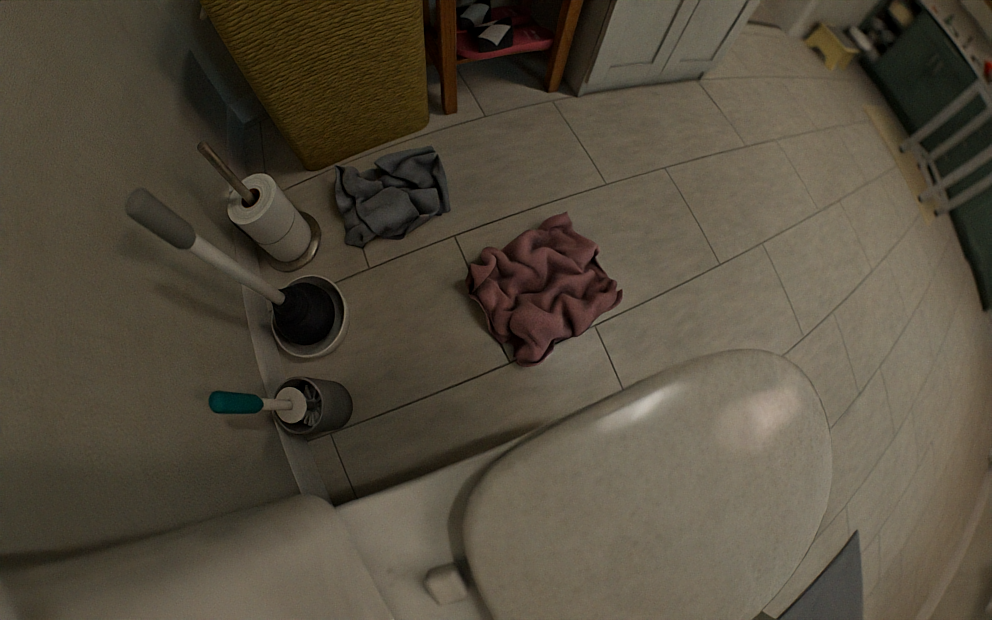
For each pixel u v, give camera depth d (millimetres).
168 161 490
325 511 297
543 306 763
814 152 1031
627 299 830
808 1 1025
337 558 262
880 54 1193
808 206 952
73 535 132
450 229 850
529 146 920
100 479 197
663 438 324
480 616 311
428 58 958
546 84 956
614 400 339
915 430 765
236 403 377
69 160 232
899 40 926
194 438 383
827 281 885
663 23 729
